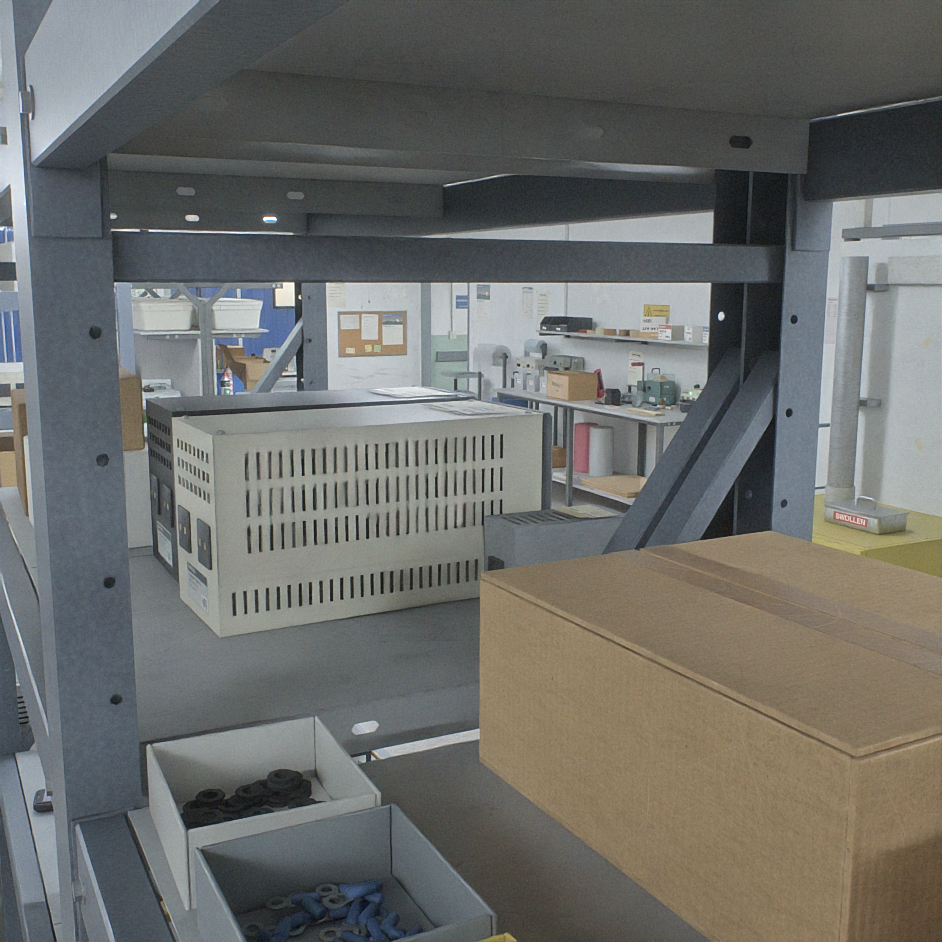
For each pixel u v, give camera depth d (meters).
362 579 1.094
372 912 0.545
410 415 1.118
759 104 0.763
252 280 0.680
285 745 0.706
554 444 9.980
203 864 0.533
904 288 3.233
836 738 0.462
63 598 0.647
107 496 0.649
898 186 0.765
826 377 7.021
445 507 1.265
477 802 0.691
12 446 3.734
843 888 0.465
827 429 7.048
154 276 0.652
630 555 0.769
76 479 0.640
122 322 3.653
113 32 0.350
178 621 1.057
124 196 1.233
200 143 0.734
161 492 1.231
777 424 0.877
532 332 10.317
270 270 0.683
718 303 0.941
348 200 1.351
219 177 1.277
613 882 0.599
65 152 0.533
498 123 0.717
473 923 0.486
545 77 0.663
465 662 0.945
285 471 1.008
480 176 1.292
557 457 9.295
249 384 8.465
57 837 0.745
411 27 0.533
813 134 0.832
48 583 0.659
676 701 0.554
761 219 0.891
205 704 0.850
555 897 0.585
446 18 0.514
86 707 0.663
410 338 12.595
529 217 1.220
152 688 0.883
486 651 0.728
